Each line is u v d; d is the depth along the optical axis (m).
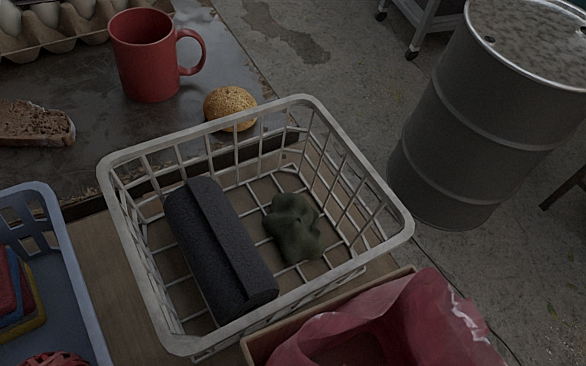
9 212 0.453
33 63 0.590
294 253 0.450
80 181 0.487
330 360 0.402
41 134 0.501
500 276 1.504
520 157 1.228
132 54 0.505
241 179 0.519
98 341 0.298
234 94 0.553
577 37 1.182
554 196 1.642
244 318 0.312
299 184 0.526
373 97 1.984
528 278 1.513
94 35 0.611
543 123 1.109
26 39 0.581
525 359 1.335
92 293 0.414
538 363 1.333
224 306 0.370
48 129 0.507
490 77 1.091
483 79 1.111
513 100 1.085
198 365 0.388
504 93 1.087
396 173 1.615
